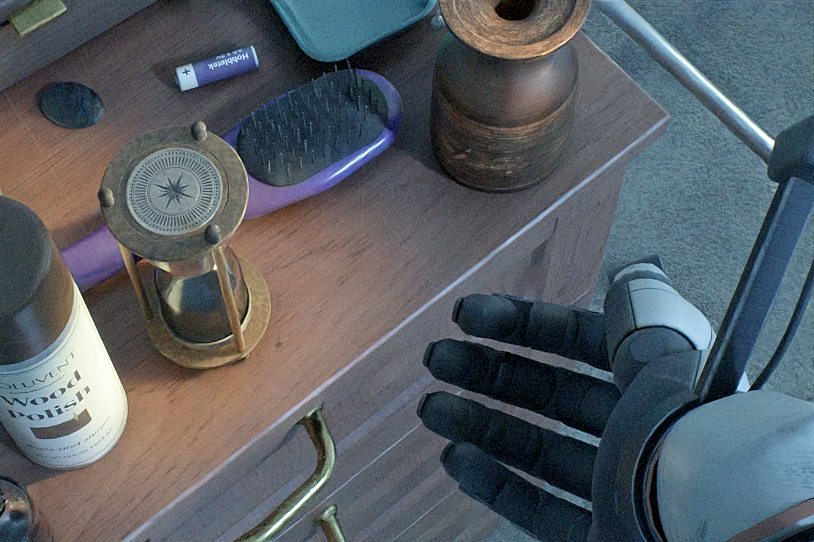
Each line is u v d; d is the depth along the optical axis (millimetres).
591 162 983
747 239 1879
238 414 941
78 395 852
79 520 925
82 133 1019
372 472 1206
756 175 1908
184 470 931
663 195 1909
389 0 1031
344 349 951
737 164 1916
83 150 1015
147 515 923
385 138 983
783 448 472
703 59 1971
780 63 1961
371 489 1265
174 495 926
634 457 573
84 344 826
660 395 600
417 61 1019
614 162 984
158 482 930
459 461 731
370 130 979
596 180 987
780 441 473
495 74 893
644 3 2007
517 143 921
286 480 1082
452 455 733
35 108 1029
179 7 1048
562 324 766
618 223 1900
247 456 945
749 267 557
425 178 988
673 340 642
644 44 1494
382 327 954
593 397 756
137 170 827
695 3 2001
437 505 1433
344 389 1014
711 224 1890
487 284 1045
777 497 470
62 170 1011
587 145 987
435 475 1370
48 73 1038
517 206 976
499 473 748
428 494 1378
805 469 468
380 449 1173
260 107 1004
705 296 1857
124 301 974
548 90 899
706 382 571
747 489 476
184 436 939
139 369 957
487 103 901
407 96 1010
